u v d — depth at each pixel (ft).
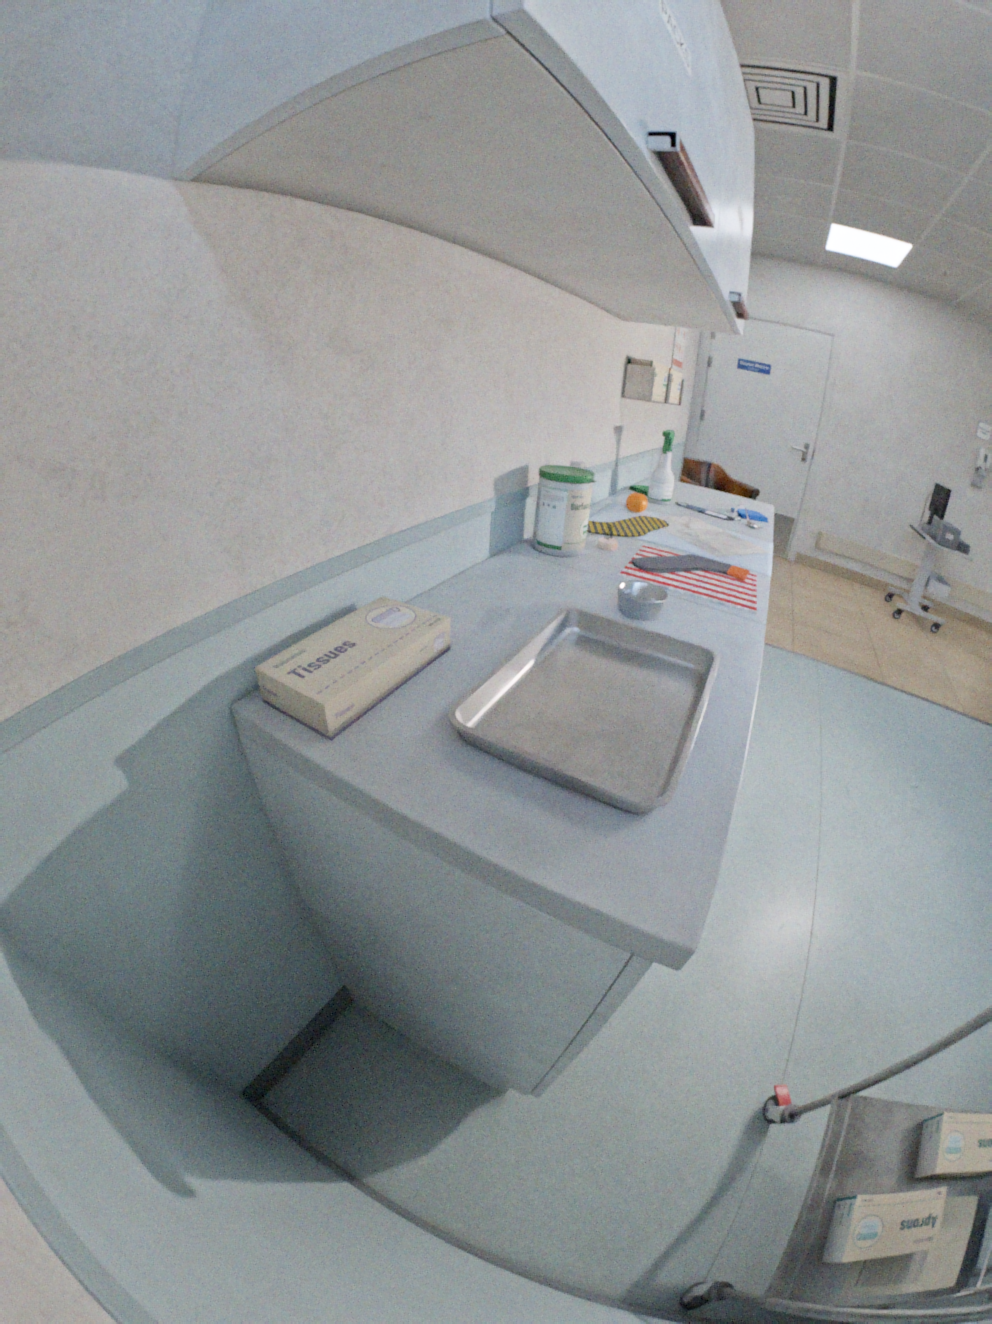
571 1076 2.717
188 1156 0.722
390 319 1.640
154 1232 0.294
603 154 0.796
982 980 2.687
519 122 0.675
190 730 1.489
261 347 1.246
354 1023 2.982
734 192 1.817
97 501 0.995
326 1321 0.289
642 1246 1.519
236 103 0.541
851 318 9.133
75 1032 0.843
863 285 8.467
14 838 0.937
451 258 1.757
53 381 0.763
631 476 5.226
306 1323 0.255
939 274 6.073
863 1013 2.818
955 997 2.650
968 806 4.783
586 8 0.363
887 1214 0.821
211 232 0.915
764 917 3.838
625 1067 2.759
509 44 0.390
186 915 1.617
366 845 1.505
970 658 8.687
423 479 2.189
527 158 0.864
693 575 2.910
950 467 9.344
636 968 1.091
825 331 9.698
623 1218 1.731
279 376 1.350
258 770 1.733
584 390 3.419
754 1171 1.879
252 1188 0.815
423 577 2.449
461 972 1.655
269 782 1.724
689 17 0.657
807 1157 1.863
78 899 1.155
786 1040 2.773
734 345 11.253
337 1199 1.275
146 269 0.825
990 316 6.576
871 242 6.244
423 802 1.320
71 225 0.587
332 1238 0.778
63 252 0.613
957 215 3.555
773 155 4.471
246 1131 1.416
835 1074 2.408
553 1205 1.857
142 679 1.277
